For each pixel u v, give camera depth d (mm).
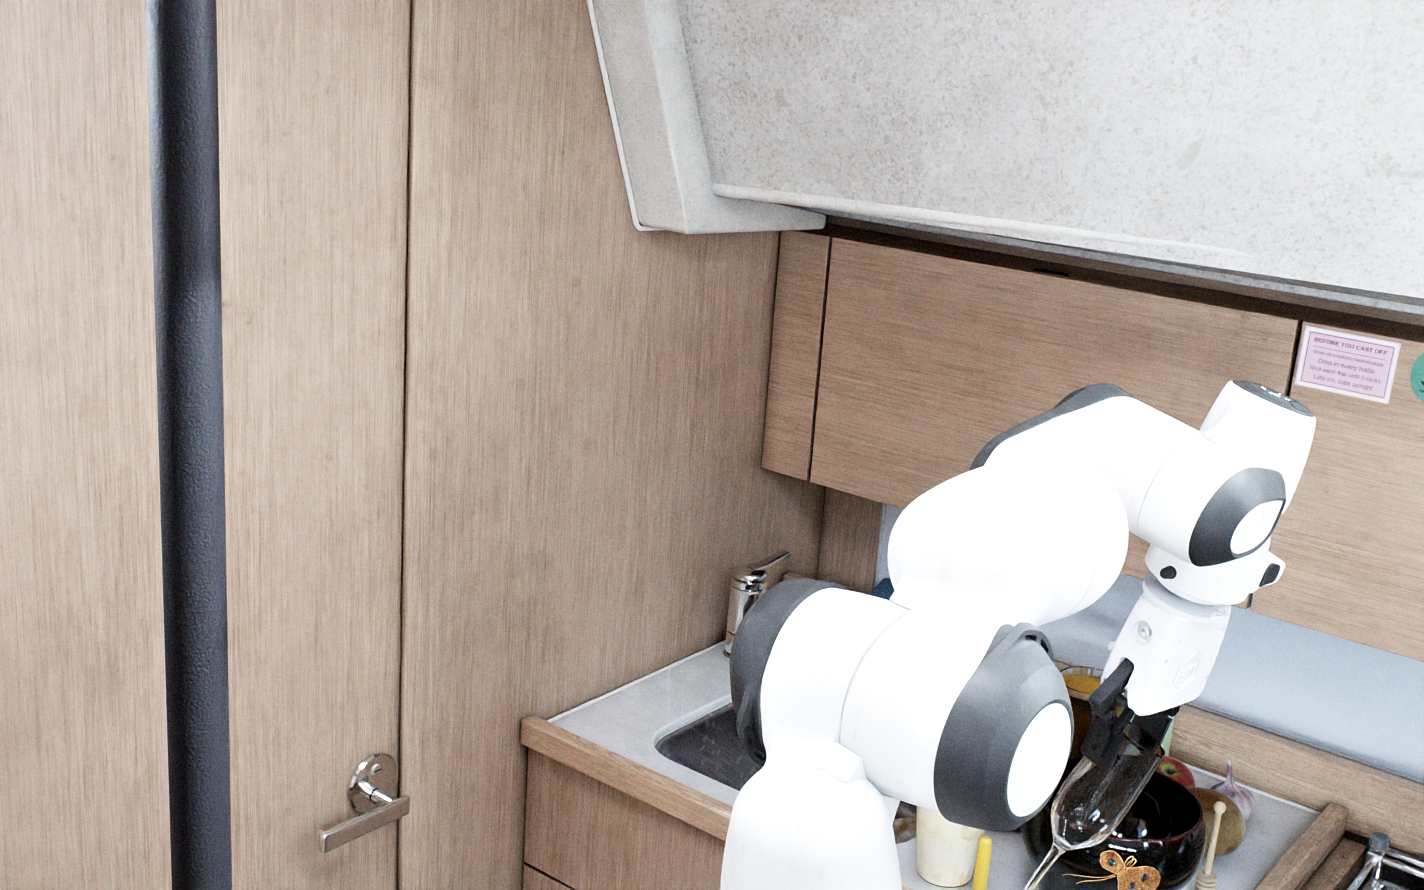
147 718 1451
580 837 1864
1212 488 1160
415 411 1616
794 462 2120
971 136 1533
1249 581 1280
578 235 1763
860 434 2044
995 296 1884
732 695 967
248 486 1482
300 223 1460
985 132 1520
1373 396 1628
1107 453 1208
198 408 937
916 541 944
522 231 1691
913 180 1612
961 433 1948
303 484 1534
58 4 1230
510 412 1741
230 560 1485
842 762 899
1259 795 1853
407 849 1759
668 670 2080
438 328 1615
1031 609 946
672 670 2081
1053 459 1029
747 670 951
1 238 1237
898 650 902
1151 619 1299
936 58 1508
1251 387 1233
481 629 1785
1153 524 1190
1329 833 1745
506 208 1664
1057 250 1862
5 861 1367
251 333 1445
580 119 1722
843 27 1559
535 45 1643
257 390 1465
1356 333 1628
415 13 1500
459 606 1747
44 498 1318
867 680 898
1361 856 1775
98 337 1323
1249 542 1195
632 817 1801
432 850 1793
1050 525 952
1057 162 1485
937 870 1607
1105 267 1906
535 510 1812
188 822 1011
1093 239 1504
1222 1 1292
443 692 1759
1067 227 1517
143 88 1304
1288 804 1836
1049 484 979
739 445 2109
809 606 952
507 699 1849
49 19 1227
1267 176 1354
